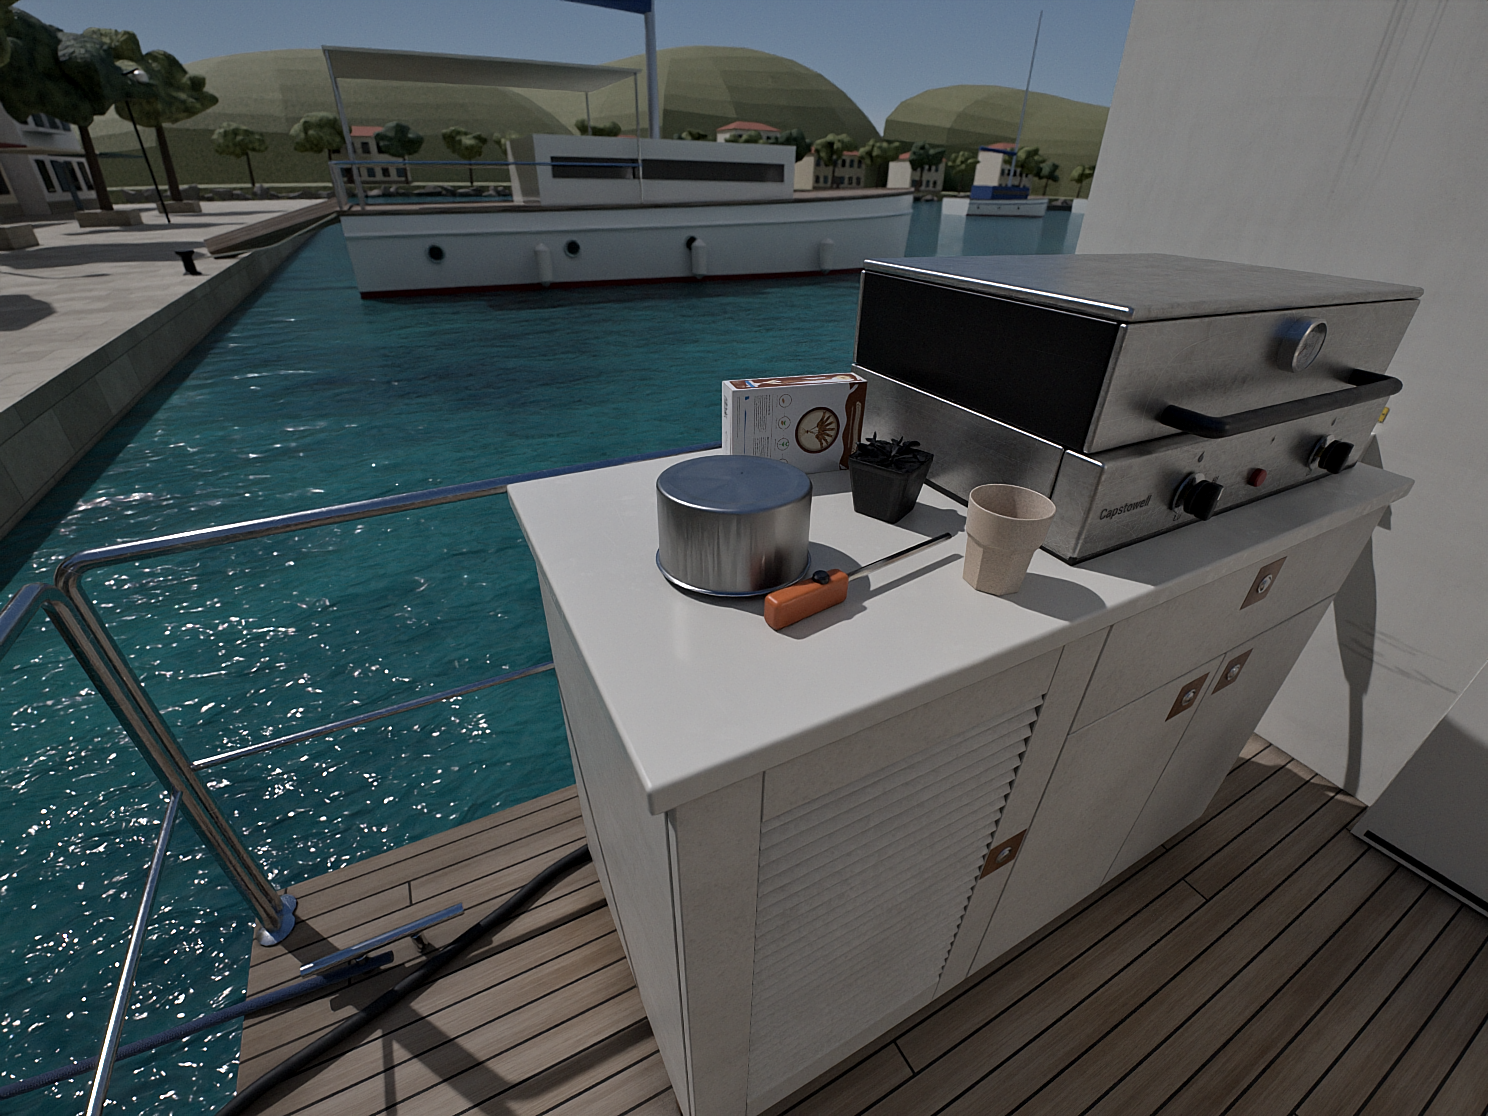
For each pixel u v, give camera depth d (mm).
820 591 579
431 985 1067
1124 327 568
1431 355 1165
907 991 938
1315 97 1224
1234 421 625
